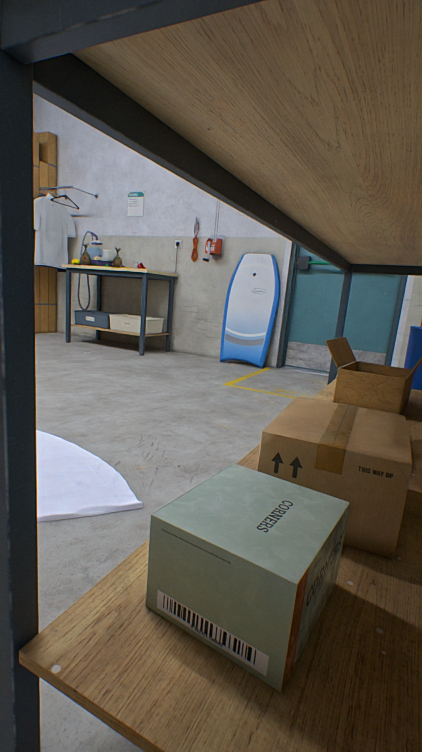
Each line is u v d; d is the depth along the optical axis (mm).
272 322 3712
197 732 393
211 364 3775
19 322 396
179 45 388
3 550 437
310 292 3725
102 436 1744
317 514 548
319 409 938
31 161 378
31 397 425
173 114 540
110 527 1090
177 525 494
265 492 598
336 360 1725
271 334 3856
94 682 434
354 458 690
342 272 3570
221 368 3611
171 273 4092
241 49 386
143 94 491
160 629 509
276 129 561
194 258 4079
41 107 4742
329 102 474
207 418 2124
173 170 629
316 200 930
